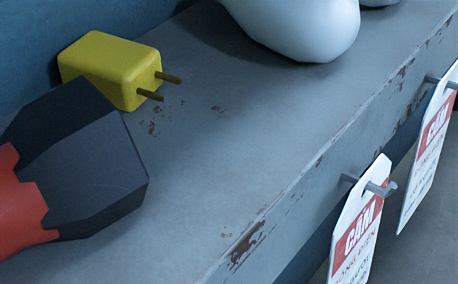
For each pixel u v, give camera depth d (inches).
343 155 11.74
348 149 11.87
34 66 12.93
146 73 12.52
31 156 8.44
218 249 9.59
